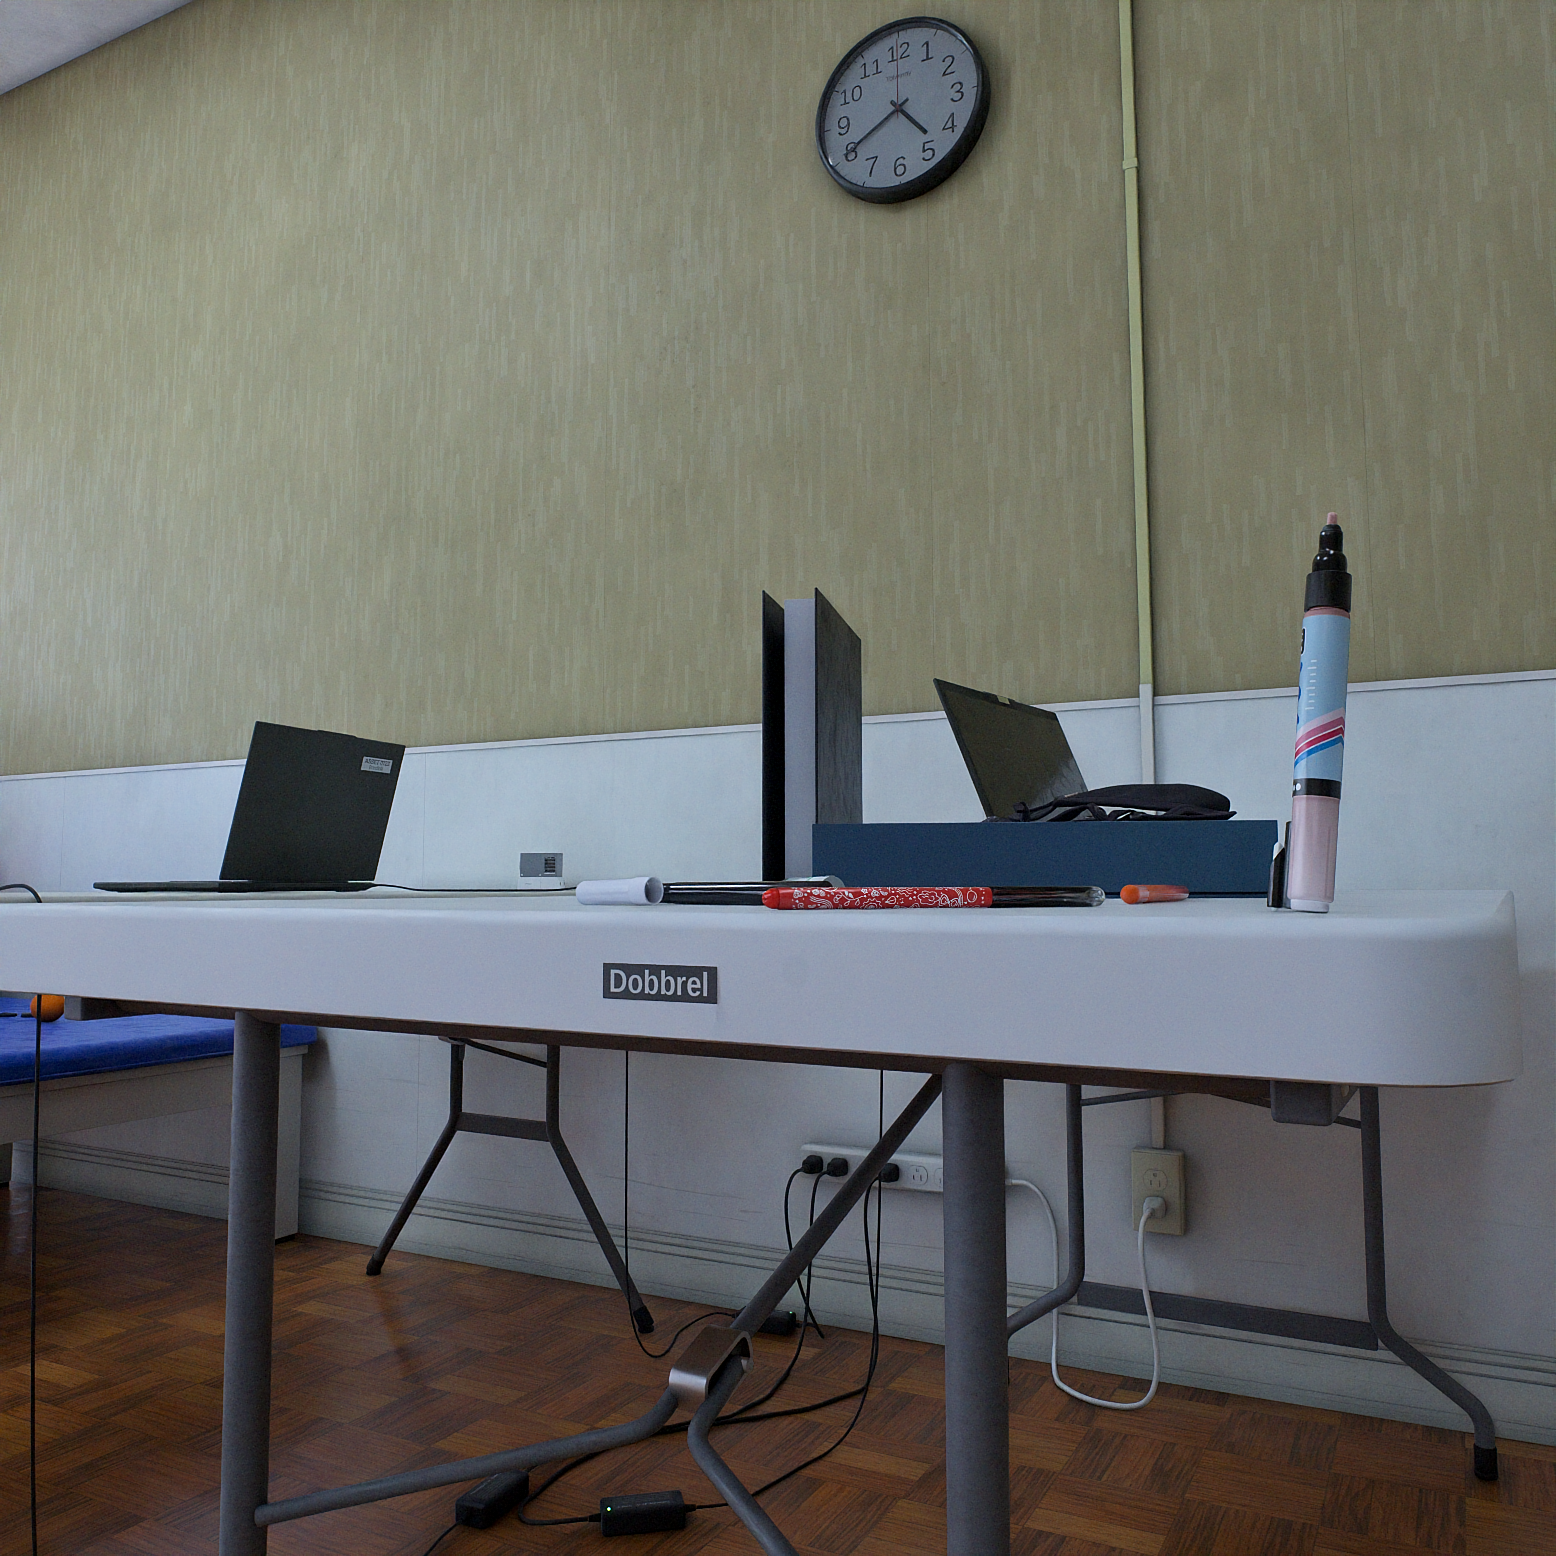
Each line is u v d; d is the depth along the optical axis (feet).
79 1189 10.078
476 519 8.796
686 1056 7.653
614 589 8.206
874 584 7.358
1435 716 5.939
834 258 7.654
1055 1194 6.574
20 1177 10.437
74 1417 5.801
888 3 7.624
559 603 8.403
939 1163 6.757
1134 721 6.583
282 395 9.813
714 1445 5.534
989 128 7.254
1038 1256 6.589
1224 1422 5.742
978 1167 1.515
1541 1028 5.642
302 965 1.808
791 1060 1.661
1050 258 7.023
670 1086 7.687
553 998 1.582
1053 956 1.276
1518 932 5.713
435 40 9.365
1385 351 6.190
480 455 8.826
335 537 9.418
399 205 9.394
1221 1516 4.881
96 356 10.956
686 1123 7.616
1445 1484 5.120
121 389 10.754
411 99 9.429
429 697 8.863
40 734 10.887
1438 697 5.940
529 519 8.578
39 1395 6.050
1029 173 7.120
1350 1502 4.980
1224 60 6.664
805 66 7.859
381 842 7.134
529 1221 8.072
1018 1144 6.684
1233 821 2.804
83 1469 5.280
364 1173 8.757
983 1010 1.308
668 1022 1.496
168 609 10.234
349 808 6.822
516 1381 6.254
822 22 7.828
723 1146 7.488
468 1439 5.593
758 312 7.872
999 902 1.720
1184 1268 6.254
